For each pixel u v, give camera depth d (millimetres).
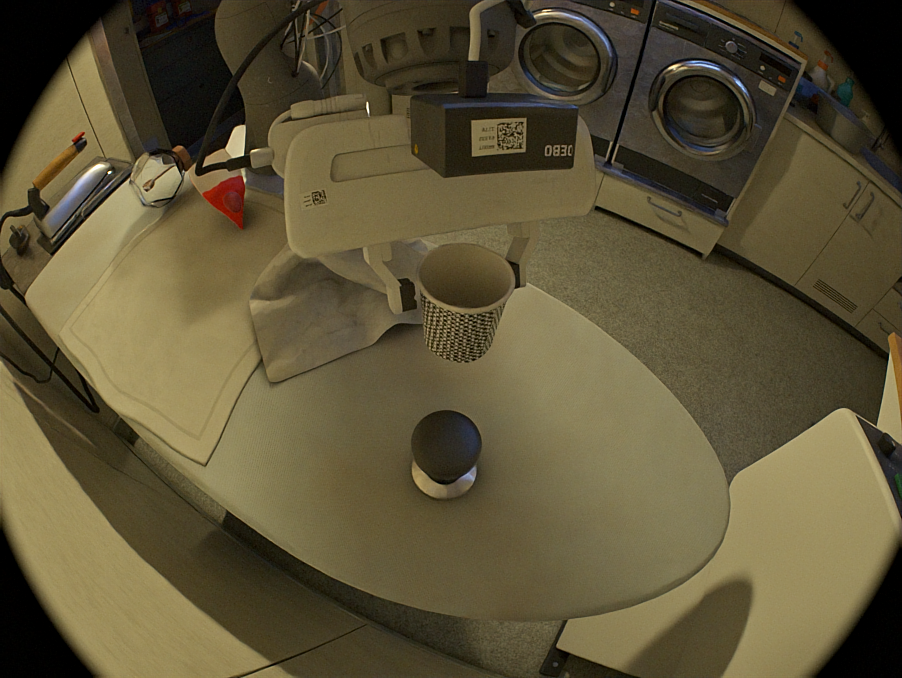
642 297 1697
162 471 1206
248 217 563
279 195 593
